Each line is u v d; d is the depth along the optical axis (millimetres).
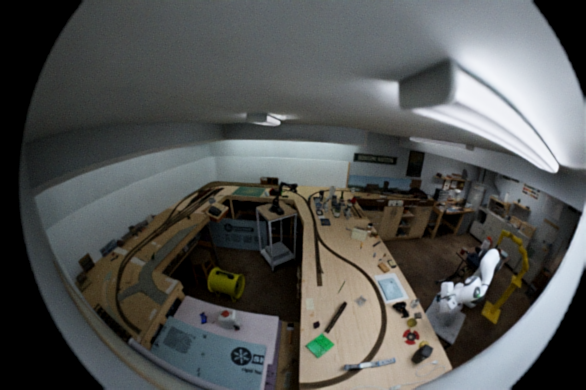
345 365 505
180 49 153
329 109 844
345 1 94
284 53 225
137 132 825
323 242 1684
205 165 3132
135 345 279
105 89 151
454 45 104
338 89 437
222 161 3338
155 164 1746
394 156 3331
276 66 283
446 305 575
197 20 102
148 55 131
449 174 3367
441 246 2948
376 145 3266
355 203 2743
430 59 161
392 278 1149
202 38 143
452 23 71
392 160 3339
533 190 1422
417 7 74
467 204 3198
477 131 270
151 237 1312
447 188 3342
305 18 129
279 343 798
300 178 3459
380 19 112
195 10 84
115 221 1021
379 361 508
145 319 507
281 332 903
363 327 772
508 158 843
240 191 2961
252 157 3320
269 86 435
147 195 1592
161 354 392
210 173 3329
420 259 2649
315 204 2426
